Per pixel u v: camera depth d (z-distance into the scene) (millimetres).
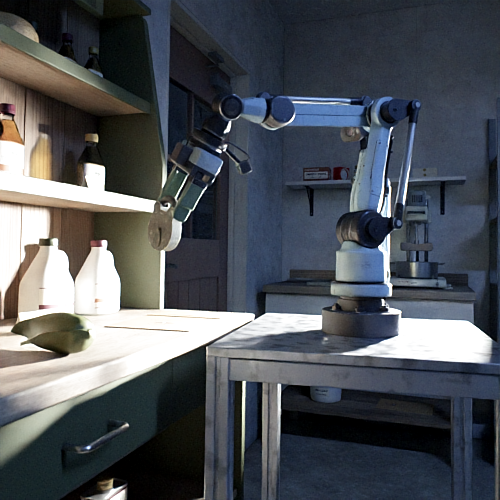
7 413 554
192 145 919
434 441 2876
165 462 1363
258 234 2914
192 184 900
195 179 898
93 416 727
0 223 1149
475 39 3031
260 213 2948
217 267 2622
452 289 2612
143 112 1428
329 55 3319
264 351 832
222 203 2685
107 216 1457
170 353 901
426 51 3120
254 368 837
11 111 1052
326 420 3211
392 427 3089
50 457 645
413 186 3111
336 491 2257
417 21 3146
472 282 2979
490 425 2873
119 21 1473
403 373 784
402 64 3164
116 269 1440
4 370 672
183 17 2100
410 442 2856
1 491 572
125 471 1378
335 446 2782
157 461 1371
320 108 1027
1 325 1064
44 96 1280
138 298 1412
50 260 1122
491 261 2943
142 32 1446
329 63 3316
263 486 1280
